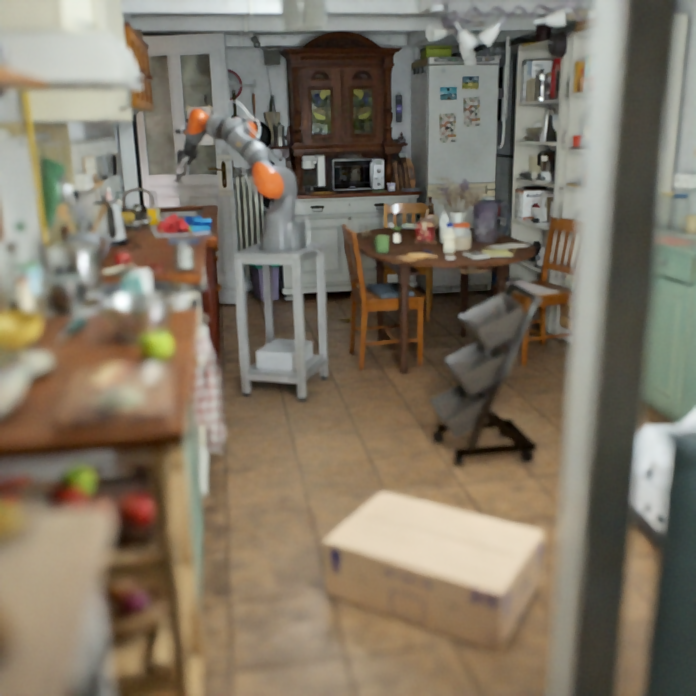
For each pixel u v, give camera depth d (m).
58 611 0.988
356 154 6.929
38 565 1.094
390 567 2.336
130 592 1.769
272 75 6.651
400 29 5.603
